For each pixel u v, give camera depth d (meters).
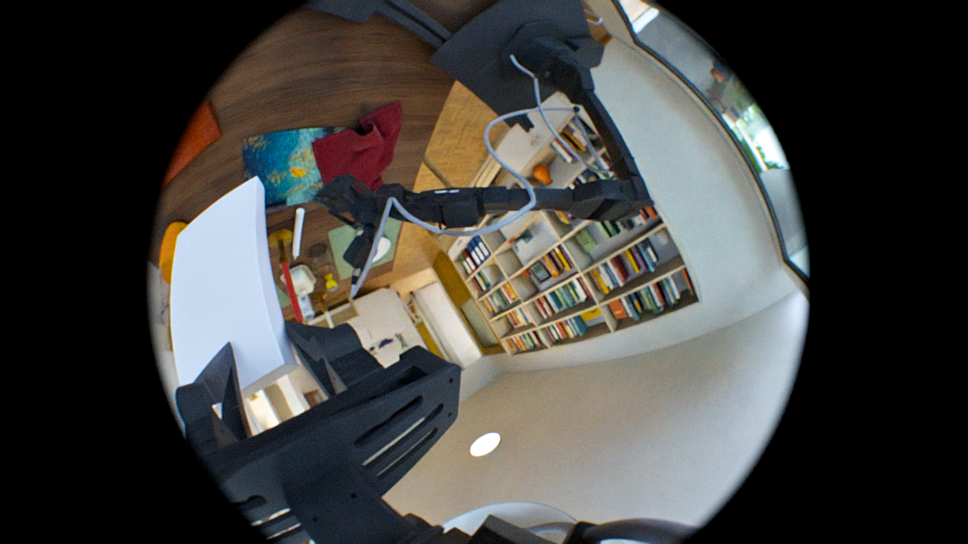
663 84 0.672
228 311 0.078
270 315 0.094
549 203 0.288
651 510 0.351
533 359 3.042
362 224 0.322
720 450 0.319
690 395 0.802
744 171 0.498
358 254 0.296
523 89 0.418
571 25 0.216
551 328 2.147
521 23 0.209
